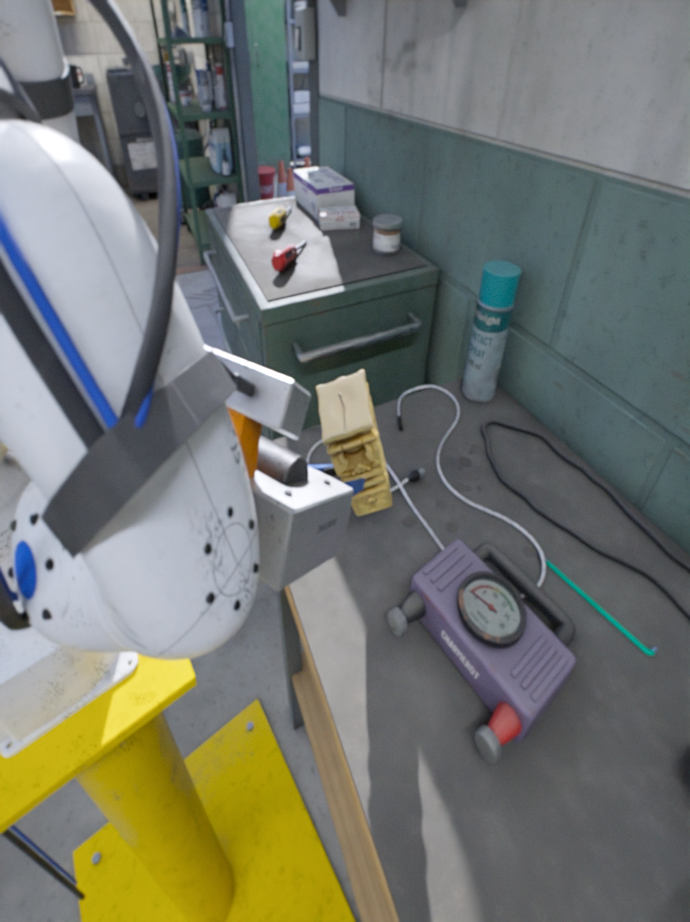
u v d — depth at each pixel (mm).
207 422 164
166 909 964
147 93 156
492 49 732
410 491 672
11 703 370
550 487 674
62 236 119
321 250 1035
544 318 741
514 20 682
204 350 170
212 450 166
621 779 412
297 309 856
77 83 4586
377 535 614
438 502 656
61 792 1129
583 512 639
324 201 1185
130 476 123
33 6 228
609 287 623
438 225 961
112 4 160
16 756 391
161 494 145
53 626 180
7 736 393
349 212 1135
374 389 1048
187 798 672
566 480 685
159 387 144
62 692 399
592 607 534
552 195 680
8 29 222
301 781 1139
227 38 2898
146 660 449
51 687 389
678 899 355
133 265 136
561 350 722
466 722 447
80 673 405
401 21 941
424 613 501
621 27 542
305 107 5796
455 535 613
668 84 508
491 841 381
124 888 989
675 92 503
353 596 548
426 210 991
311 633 515
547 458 720
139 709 417
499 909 352
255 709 1248
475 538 609
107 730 404
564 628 478
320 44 1324
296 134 6303
